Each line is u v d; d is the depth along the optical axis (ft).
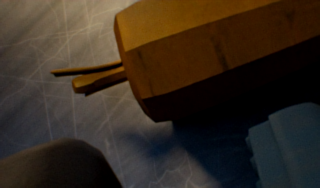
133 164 0.792
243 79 0.713
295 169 0.325
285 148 0.353
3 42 0.837
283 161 0.345
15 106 0.824
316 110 0.386
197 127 0.785
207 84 0.703
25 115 0.821
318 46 0.708
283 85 0.775
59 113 0.814
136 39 0.701
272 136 0.376
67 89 0.816
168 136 0.789
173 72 0.697
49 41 0.827
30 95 0.823
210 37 0.694
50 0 0.834
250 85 0.722
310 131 0.360
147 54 0.697
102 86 0.744
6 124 0.823
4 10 0.842
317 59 0.722
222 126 0.780
